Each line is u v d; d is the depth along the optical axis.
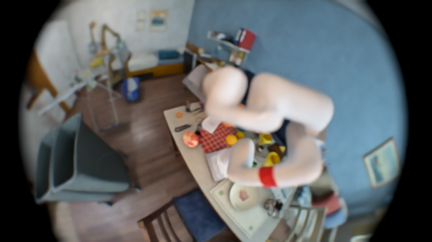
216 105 0.182
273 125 0.155
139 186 0.792
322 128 0.130
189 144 0.512
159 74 2.148
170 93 1.891
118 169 0.585
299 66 0.830
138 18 1.262
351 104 0.404
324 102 0.106
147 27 1.636
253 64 1.379
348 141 0.480
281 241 0.568
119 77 1.510
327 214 0.418
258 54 1.228
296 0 0.351
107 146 0.565
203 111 0.773
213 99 0.185
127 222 0.468
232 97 0.179
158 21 1.664
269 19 0.792
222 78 0.167
